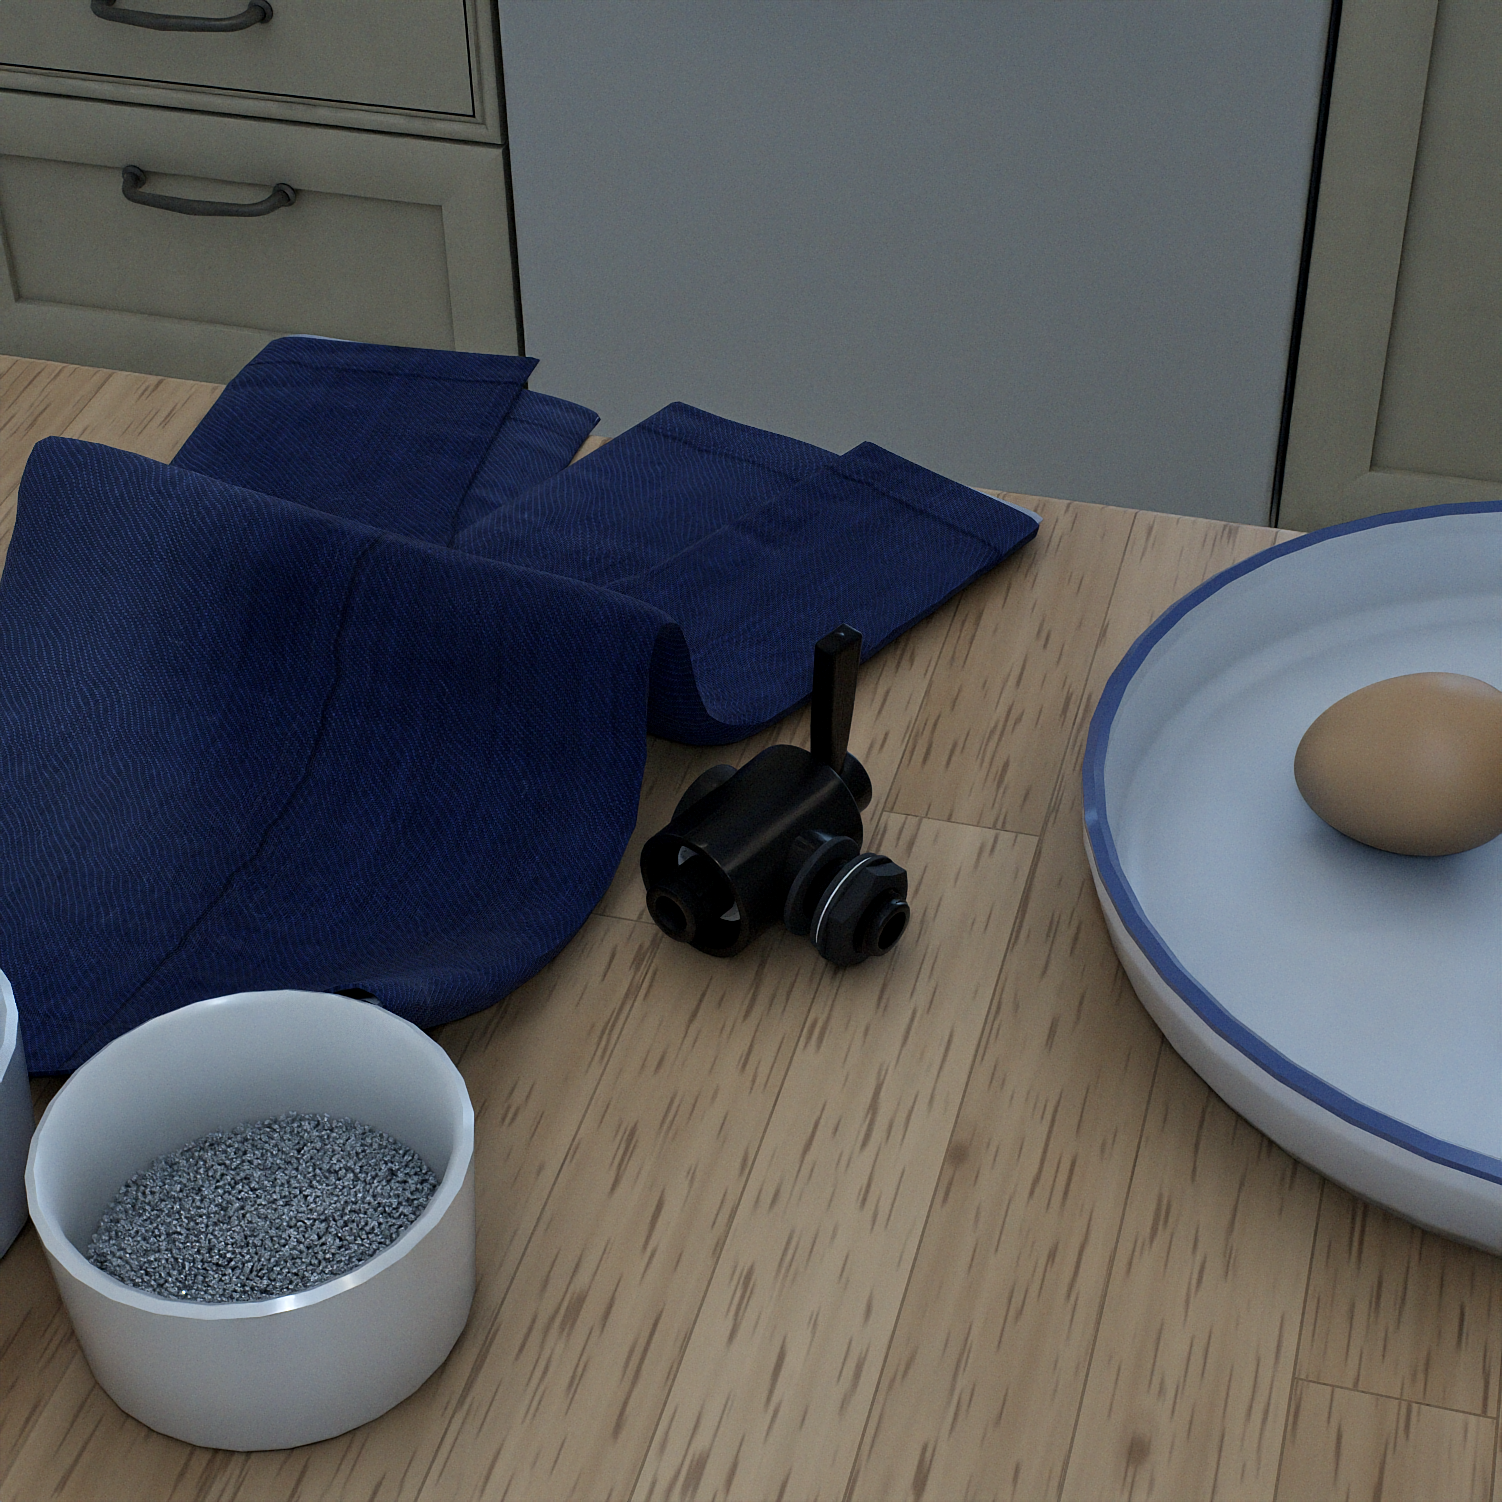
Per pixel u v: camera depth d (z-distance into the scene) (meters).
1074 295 2.031
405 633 0.690
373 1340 0.533
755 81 1.994
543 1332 0.569
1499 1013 0.623
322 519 0.707
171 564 0.712
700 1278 0.579
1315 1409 0.551
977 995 0.643
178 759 0.703
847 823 0.655
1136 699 0.684
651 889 0.641
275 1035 0.584
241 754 0.701
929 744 0.715
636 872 0.679
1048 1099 0.617
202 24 2.054
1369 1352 0.561
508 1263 0.583
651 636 0.661
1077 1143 0.607
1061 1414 0.551
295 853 0.679
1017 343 2.069
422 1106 0.577
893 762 0.710
